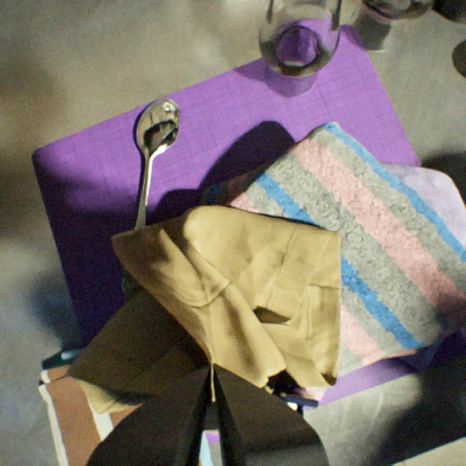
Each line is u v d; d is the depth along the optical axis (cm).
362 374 22.5
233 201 19.7
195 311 19.6
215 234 19.7
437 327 15.8
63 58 28.1
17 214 26.7
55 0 28.9
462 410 21.9
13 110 28.0
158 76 27.1
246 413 7.2
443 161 24.0
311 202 17.5
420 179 19.0
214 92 26.1
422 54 25.2
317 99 25.2
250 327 17.7
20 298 25.8
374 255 15.9
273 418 6.8
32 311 25.6
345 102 25.0
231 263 19.9
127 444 5.7
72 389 23.1
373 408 22.5
